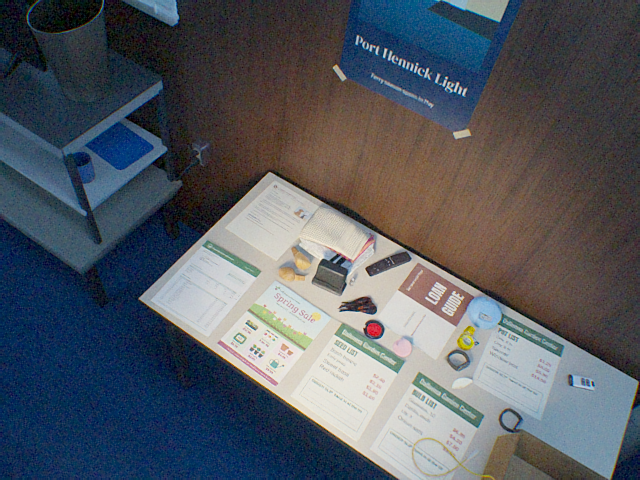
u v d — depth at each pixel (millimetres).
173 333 1828
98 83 1826
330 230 1811
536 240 1565
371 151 1701
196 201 2543
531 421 1549
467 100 1392
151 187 2391
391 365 1596
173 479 2046
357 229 1829
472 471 1449
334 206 1987
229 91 1894
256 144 2005
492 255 1703
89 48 1705
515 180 1471
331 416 1488
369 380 1561
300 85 1686
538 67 1234
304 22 1519
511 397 1585
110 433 2120
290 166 1978
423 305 1740
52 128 1779
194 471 2071
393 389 1564
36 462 2030
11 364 2240
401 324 1691
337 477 2111
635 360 1653
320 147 1821
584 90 1209
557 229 1498
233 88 1871
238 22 1658
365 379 1562
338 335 1636
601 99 1201
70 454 2060
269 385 1533
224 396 2254
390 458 1448
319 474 2111
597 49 1138
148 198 2353
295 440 2178
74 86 1791
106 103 1874
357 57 1496
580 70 1186
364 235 1817
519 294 1749
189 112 2109
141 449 2097
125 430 2133
